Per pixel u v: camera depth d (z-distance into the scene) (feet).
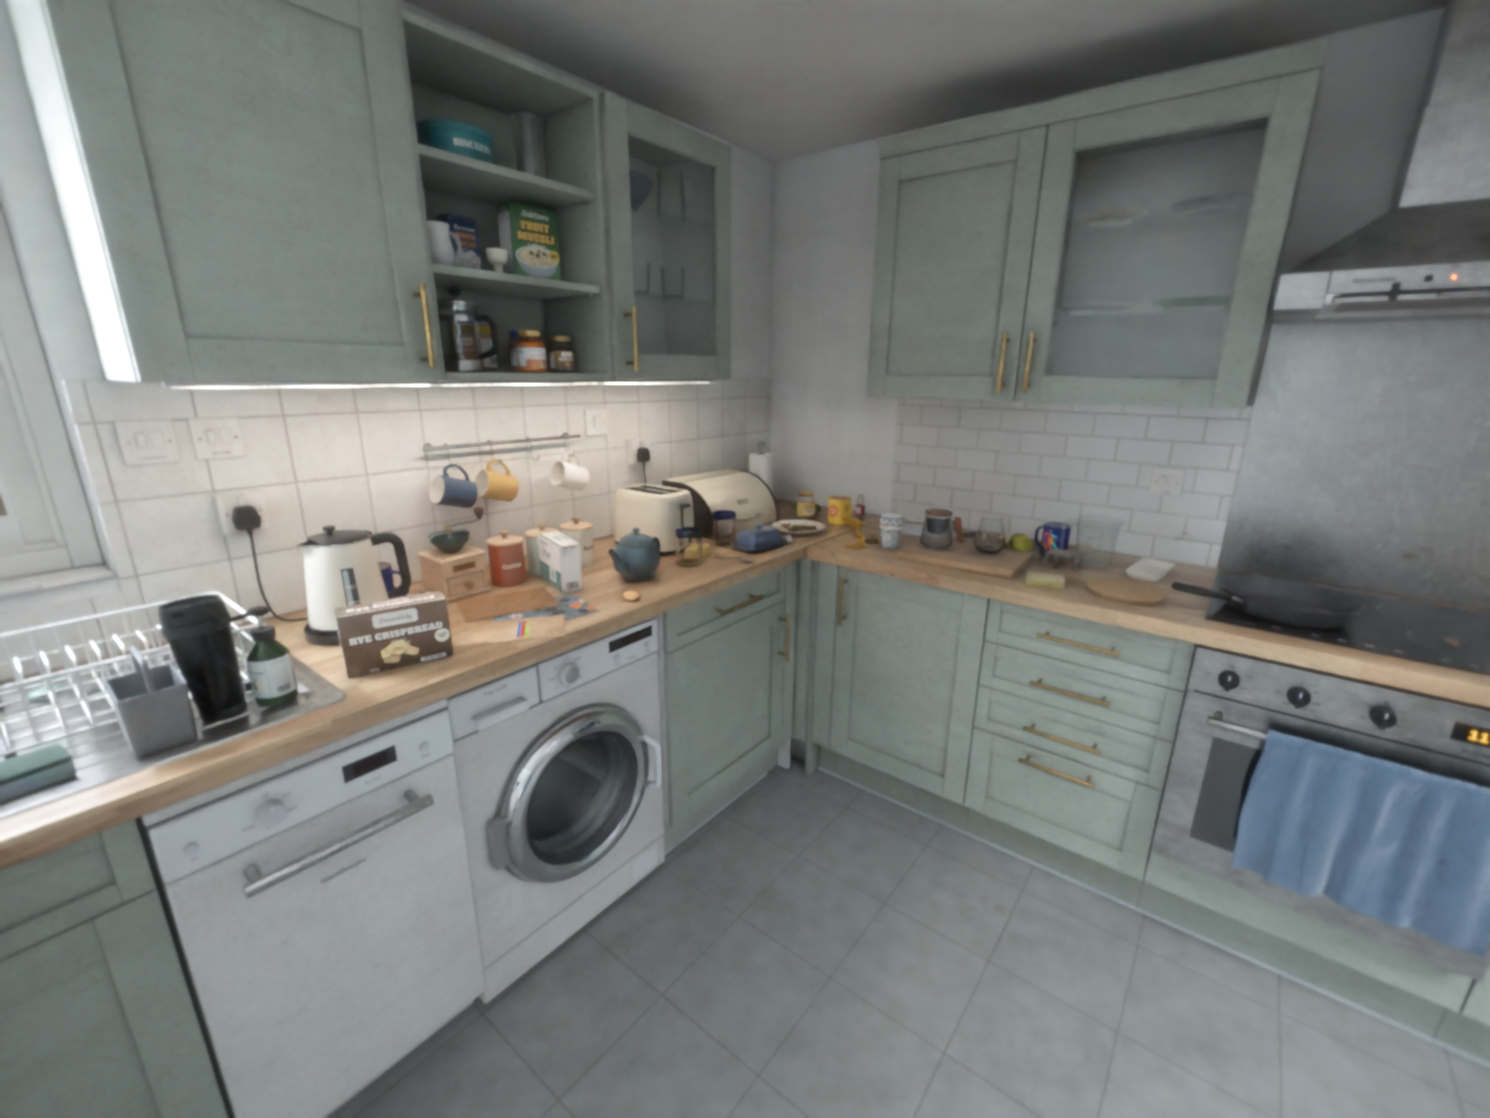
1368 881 4.422
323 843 3.659
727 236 6.640
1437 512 5.376
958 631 6.301
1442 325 5.133
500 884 4.877
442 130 4.623
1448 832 4.111
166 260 3.374
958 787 6.649
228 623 3.443
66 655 3.654
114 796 2.849
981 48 5.482
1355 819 4.397
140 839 3.032
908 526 8.019
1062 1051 4.737
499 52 4.576
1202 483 6.339
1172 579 6.051
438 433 5.642
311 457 4.912
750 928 5.754
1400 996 4.895
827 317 8.512
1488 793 3.961
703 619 6.122
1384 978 4.759
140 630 4.310
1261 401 5.926
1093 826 5.889
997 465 7.531
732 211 8.064
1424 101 4.715
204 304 3.544
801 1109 4.346
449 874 4.351
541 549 5.753
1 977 2.744
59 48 2.965
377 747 3.791
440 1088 4.449
